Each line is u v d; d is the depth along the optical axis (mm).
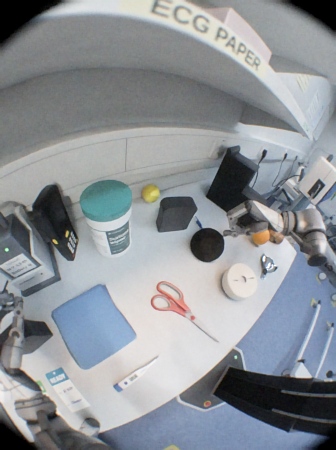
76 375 184
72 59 64
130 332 273
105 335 252
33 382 69
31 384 63
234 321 343
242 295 337
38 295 260
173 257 422
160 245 435
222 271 428
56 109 174
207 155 498
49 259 297
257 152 700
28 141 178
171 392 211
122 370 224
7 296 123
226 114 448
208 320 335
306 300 1433
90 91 189
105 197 268
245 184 468
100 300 296
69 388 156
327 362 852
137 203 511
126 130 270
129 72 195
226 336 315
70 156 234
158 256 413
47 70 75
